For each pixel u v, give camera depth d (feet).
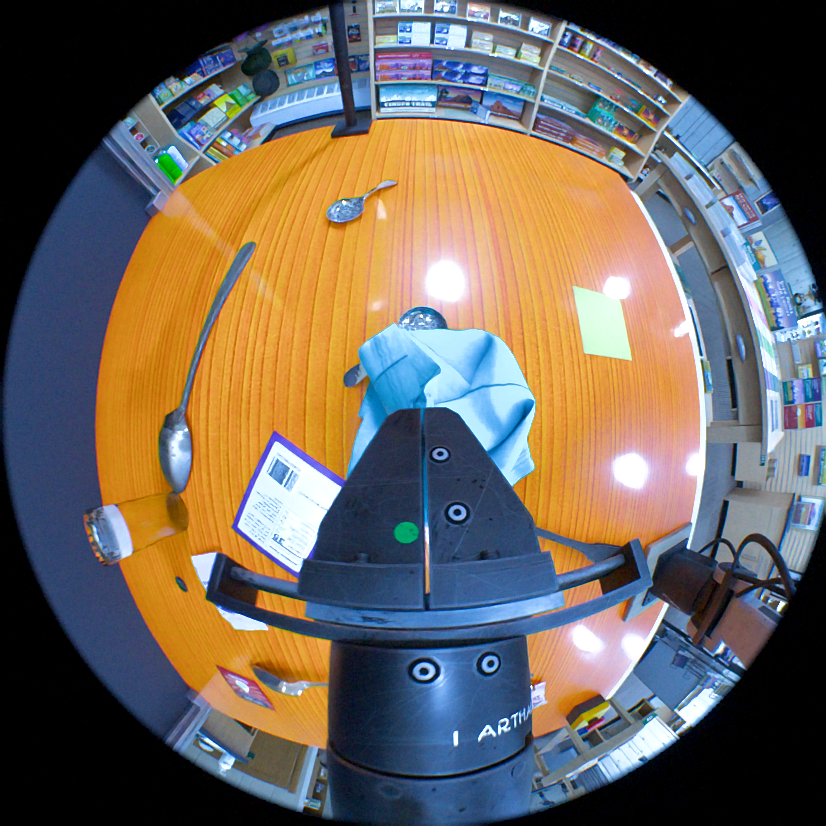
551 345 0.728
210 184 0.725
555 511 0.701
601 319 0.743
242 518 0.652
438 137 0.780
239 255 0.693
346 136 0.764
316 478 0.672
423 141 0.773
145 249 0.688
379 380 0.574
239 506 0.655
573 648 0.670
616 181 0.835
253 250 0.701
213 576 0.187
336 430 0.689
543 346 0.726
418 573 0.196
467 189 0.756
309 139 0.758
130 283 0.674
